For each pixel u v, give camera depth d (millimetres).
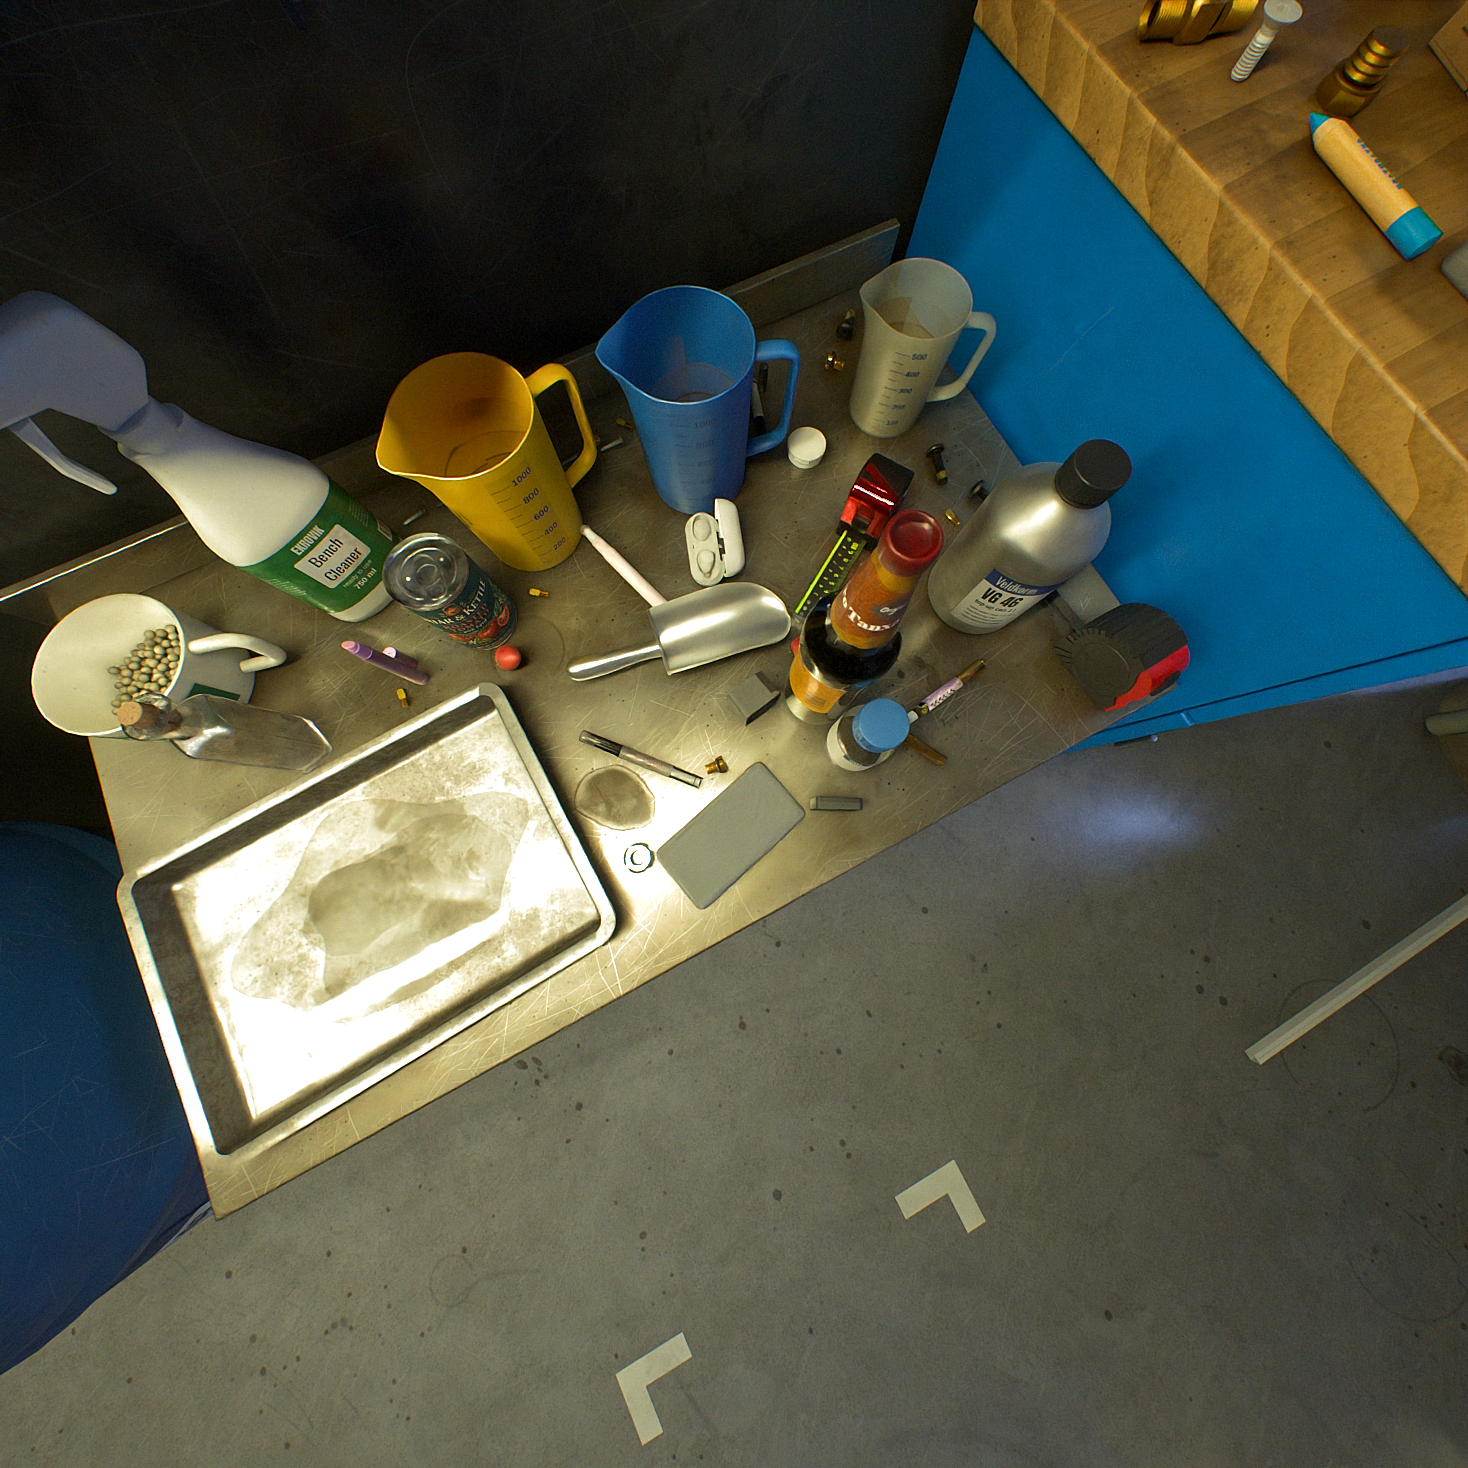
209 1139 385
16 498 419
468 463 468
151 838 460
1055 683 494
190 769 473
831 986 1269
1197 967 1282
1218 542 434
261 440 467
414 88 327
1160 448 441
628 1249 1156
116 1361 1110
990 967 1280
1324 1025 1257
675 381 479
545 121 369
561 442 545
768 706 472
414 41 311
